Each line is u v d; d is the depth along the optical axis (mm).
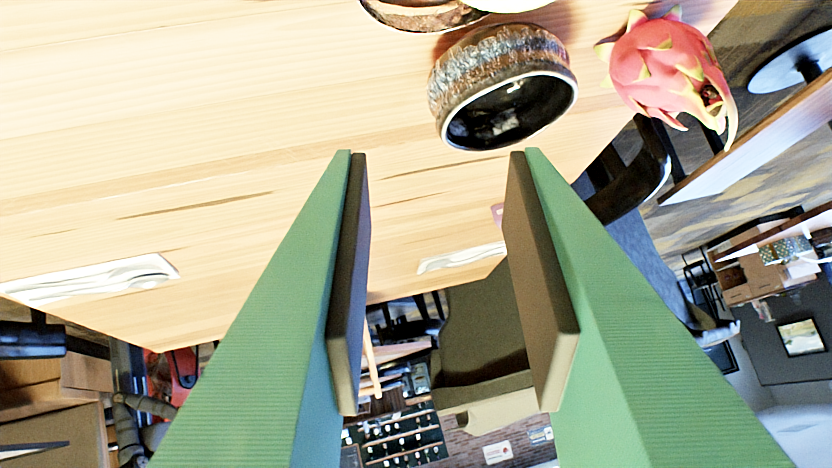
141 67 373
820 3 1964
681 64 427
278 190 619
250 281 928
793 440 7762
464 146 473
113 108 407
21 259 612
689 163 3494
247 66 403
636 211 1965
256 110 460
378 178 659
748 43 2126
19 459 3531
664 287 1839
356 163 70
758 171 4173
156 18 336
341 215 61
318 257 52
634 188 1082
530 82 480
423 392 11556
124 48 352
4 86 354
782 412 9966
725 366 10992
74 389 3454
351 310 53
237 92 429
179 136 466
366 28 397
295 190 631
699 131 2963
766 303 6773
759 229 6228
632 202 1104
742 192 4752
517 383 1609
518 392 1608
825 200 6410
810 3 1946
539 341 57
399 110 521
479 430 1809
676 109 451
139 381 2678
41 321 1054
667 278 1895
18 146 418
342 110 495
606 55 489
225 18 352
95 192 516
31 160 440
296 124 497
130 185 521
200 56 379
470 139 482
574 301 51
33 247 591
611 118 665
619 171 1111
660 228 5348
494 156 686
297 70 423
